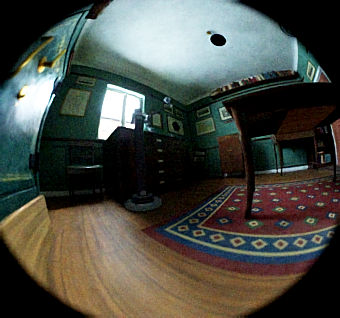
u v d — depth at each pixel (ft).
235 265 0.574
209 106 10.061
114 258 0.837
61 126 3.766
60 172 3.678
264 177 5.131
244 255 0.668
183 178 5.726
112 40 2.963
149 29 2.666
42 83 0.494
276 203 1.596
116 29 2.127
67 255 0.583
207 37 3.161
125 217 2.212
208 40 3.421
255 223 1.238
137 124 3.241
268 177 4.836
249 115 1.531
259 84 5.768
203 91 9.811
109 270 0.606
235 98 1.522
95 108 5.173
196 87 9.193
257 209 1.700
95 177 5.007
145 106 7.944
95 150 5.159
